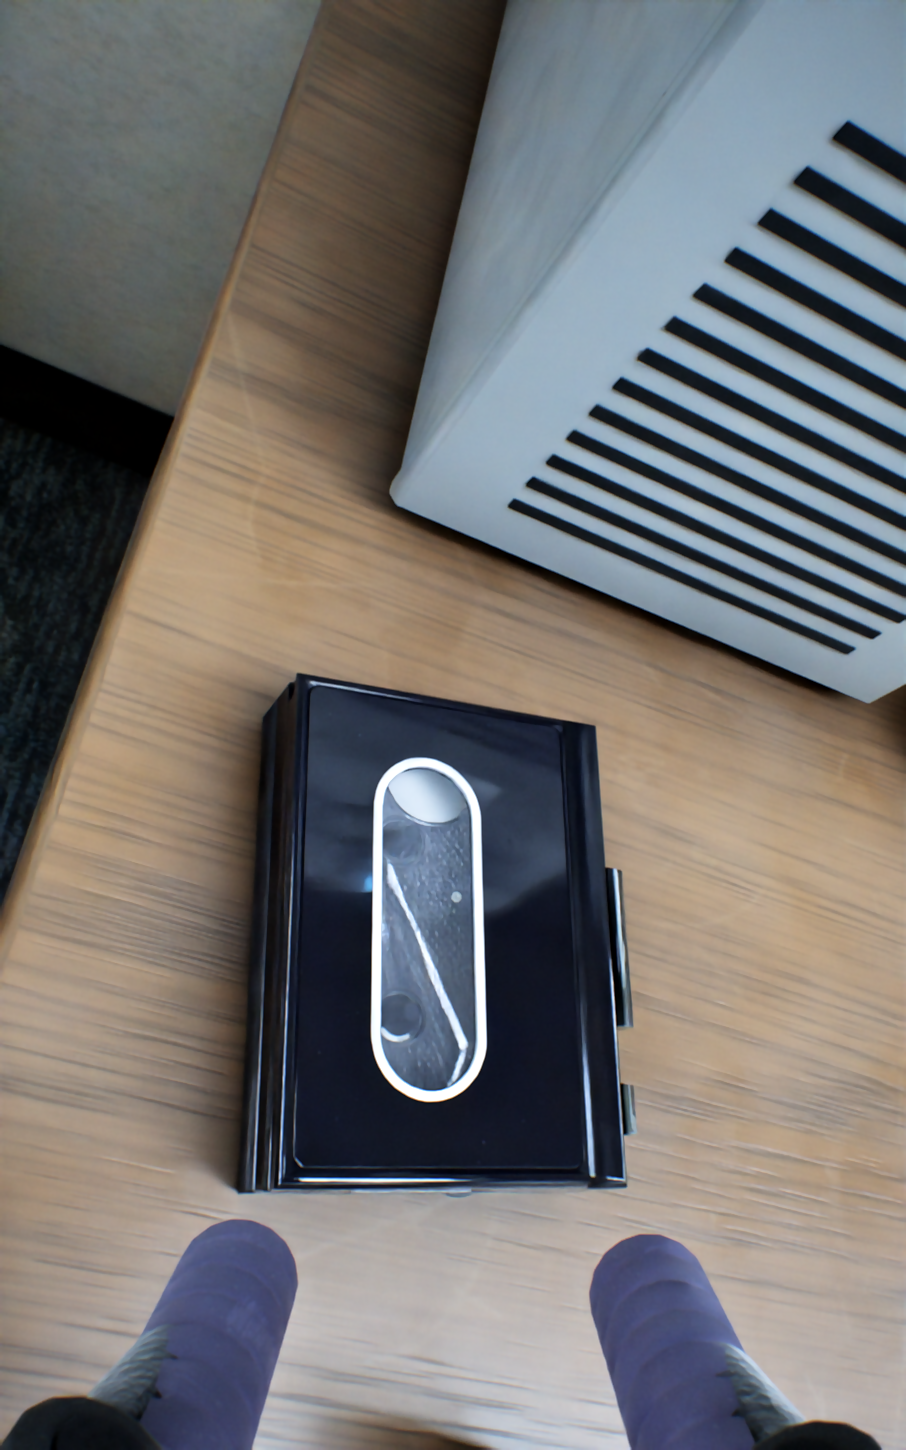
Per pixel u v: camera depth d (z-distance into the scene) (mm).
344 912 262
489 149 381
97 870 273
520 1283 280
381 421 359
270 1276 127
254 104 795
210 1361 108
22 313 1001
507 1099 262
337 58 410
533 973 277
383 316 375
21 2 756
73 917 267
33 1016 256
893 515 307
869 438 285
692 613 360
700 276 251
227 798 293
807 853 370
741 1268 307
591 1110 270
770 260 245
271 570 323
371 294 376
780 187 230
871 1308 320
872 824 387
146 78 790
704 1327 116
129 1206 250
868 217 232
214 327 347
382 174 398
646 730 360
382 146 403
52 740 1033
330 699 280
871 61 206
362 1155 244
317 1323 258
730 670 384
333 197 385
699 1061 325
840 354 263
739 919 348
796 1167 326
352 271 376
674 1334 115
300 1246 262
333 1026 251
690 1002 330
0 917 276
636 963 327
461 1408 264
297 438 343
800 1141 329
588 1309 285
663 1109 314
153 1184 254
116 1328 241
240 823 292
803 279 247
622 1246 135
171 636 303
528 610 357
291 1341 254
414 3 439
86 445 1140
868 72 207
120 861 276
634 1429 109
